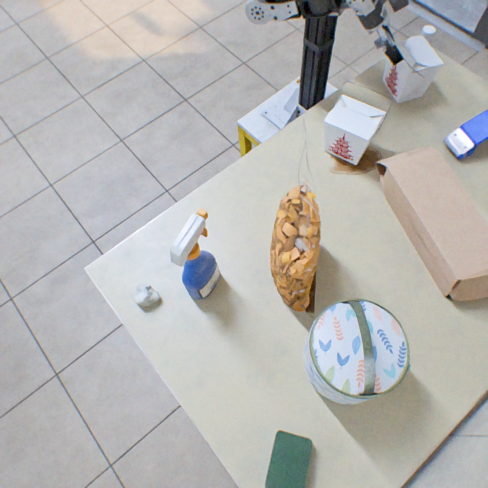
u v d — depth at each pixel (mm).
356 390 607
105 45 2292
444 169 854
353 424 724
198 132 1991
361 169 957
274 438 720
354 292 829
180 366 781
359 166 960
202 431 730
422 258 847
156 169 1907
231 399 751
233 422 734
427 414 726
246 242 888
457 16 2174
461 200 820
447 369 757
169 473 1365
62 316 1618
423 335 786
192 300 837
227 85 2118
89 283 1674
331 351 627
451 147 947
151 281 859
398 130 1002
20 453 1411
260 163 977
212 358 785
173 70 2183
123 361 1531
